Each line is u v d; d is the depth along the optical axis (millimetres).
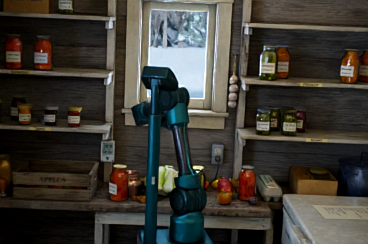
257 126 3170
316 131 3358
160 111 2857
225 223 3049
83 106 3417
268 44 3371
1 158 3192
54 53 3370
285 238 3026
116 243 3546
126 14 3338
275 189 3152
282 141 3459
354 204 2971
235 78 3284
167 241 2747
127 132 3443
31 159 3268
